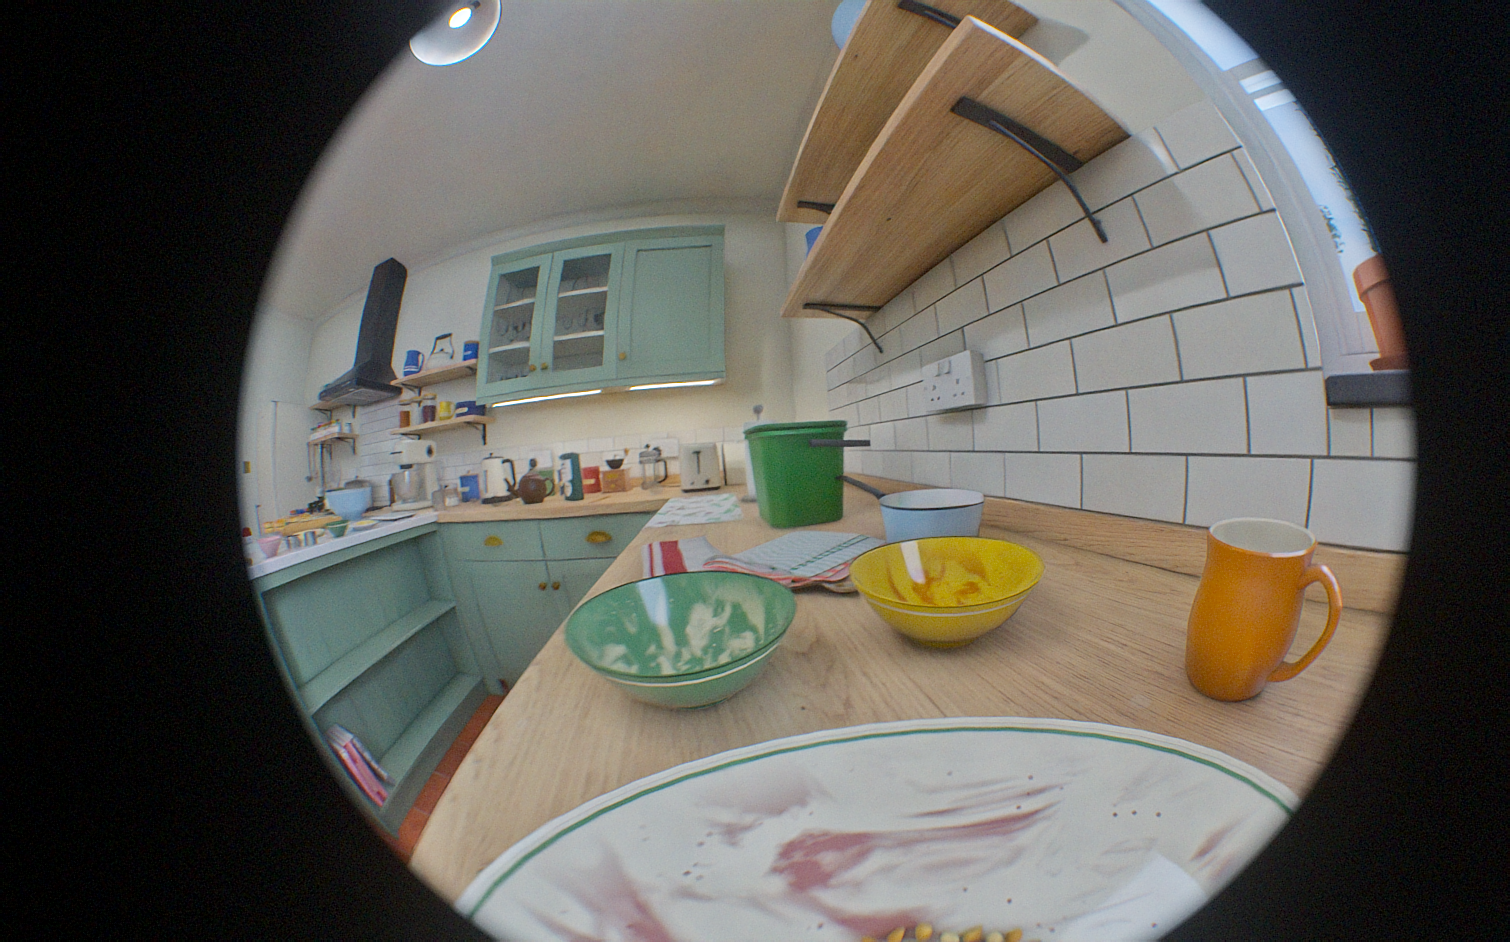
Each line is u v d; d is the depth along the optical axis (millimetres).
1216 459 212
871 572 304
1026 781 84
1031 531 473
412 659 606
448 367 1174
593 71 612
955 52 163
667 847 63
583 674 199
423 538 865
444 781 344
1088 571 318
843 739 121
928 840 71
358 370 791
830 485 711
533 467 1516
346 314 829
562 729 136
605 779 108
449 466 1351
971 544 325
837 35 356
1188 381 239
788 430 665
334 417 865
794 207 848
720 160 1414
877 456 996
